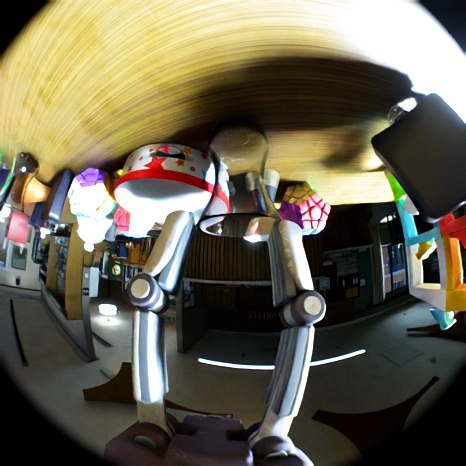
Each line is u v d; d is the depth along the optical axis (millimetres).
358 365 1143
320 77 69
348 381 900
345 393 700
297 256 54
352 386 765
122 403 540
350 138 118
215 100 98
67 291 1180
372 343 1538
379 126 92
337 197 249
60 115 66
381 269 3005
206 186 144
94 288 1706
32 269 1697
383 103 68
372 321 2428
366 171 164
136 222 232
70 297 1197
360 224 1952
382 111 75
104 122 97
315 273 1756
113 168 166
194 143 143
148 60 58
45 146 88
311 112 101
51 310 1476
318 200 183
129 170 129
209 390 1239
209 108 105
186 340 2534
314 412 588
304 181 206
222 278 1983
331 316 3137
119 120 100
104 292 4492
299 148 145
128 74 63
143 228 246
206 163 155
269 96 93
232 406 921
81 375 601
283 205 206
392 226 3422
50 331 965
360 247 1652
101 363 1095
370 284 3108
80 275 1494
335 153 144
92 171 155
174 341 2758
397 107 60
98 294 4160
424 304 1567
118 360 1387
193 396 1063
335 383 978
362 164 152
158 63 62
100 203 155
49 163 118
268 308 3410
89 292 1583
